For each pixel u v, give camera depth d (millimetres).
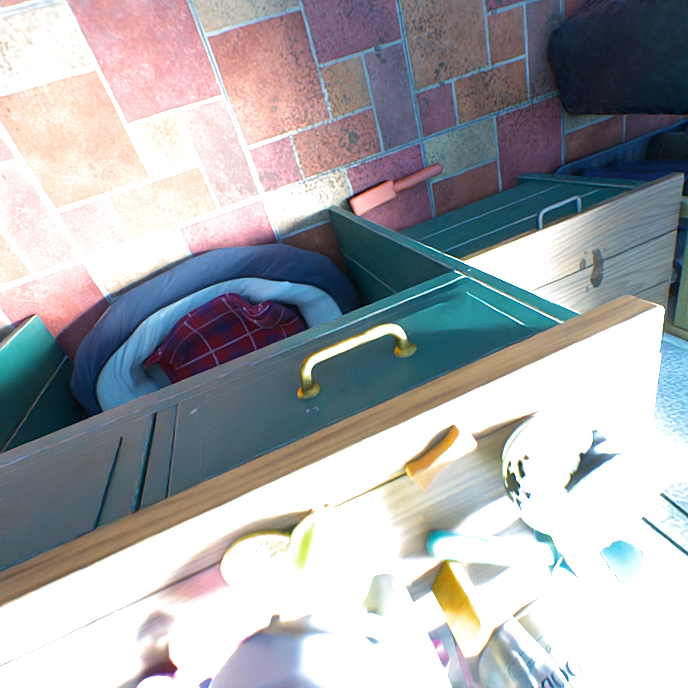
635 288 906
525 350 299
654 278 911
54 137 854
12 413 767
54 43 795
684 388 876
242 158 975
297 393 379
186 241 1013
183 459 348
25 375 847
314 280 936
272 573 286
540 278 813
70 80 824
